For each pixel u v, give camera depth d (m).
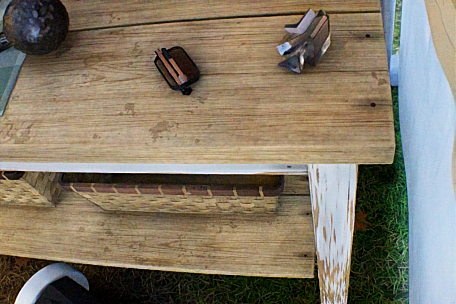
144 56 0.498
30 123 0.480
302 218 0.960
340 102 0.419
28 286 0.991
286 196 0.993
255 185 1.015
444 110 0.692
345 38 0.458
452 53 0.320
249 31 0.488
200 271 0.948
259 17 0.496
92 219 1.053
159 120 0.447
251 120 0.427
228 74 0.461
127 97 0.471
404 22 1.104
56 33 0.490
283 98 0.433
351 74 0.433
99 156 0.458
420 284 0.840
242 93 0.445
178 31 0.509
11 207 1.115
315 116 0.416
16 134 0.476
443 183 0.669
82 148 0.450
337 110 0.415
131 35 0.521
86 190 0.919
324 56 0.451
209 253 0.958
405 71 1.122
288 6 0.497
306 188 0.994
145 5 0.544
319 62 0.448
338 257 0.687
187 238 0.985
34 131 0.473
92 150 0.450
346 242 0.636
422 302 0.810
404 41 1.123
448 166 0.638
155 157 0.446
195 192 0.865
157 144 0.433
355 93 0.421
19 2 0.472
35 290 0.983
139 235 1.010
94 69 0.503
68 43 0.537
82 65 0.511
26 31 0.473
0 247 1.059
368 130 0.398
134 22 0.532
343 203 0.542
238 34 0.488
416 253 0.910
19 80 0.521
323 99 0.424
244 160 0.431
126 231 1.021
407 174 1.122
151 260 0.973
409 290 0.988
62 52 0.530
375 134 0.395
